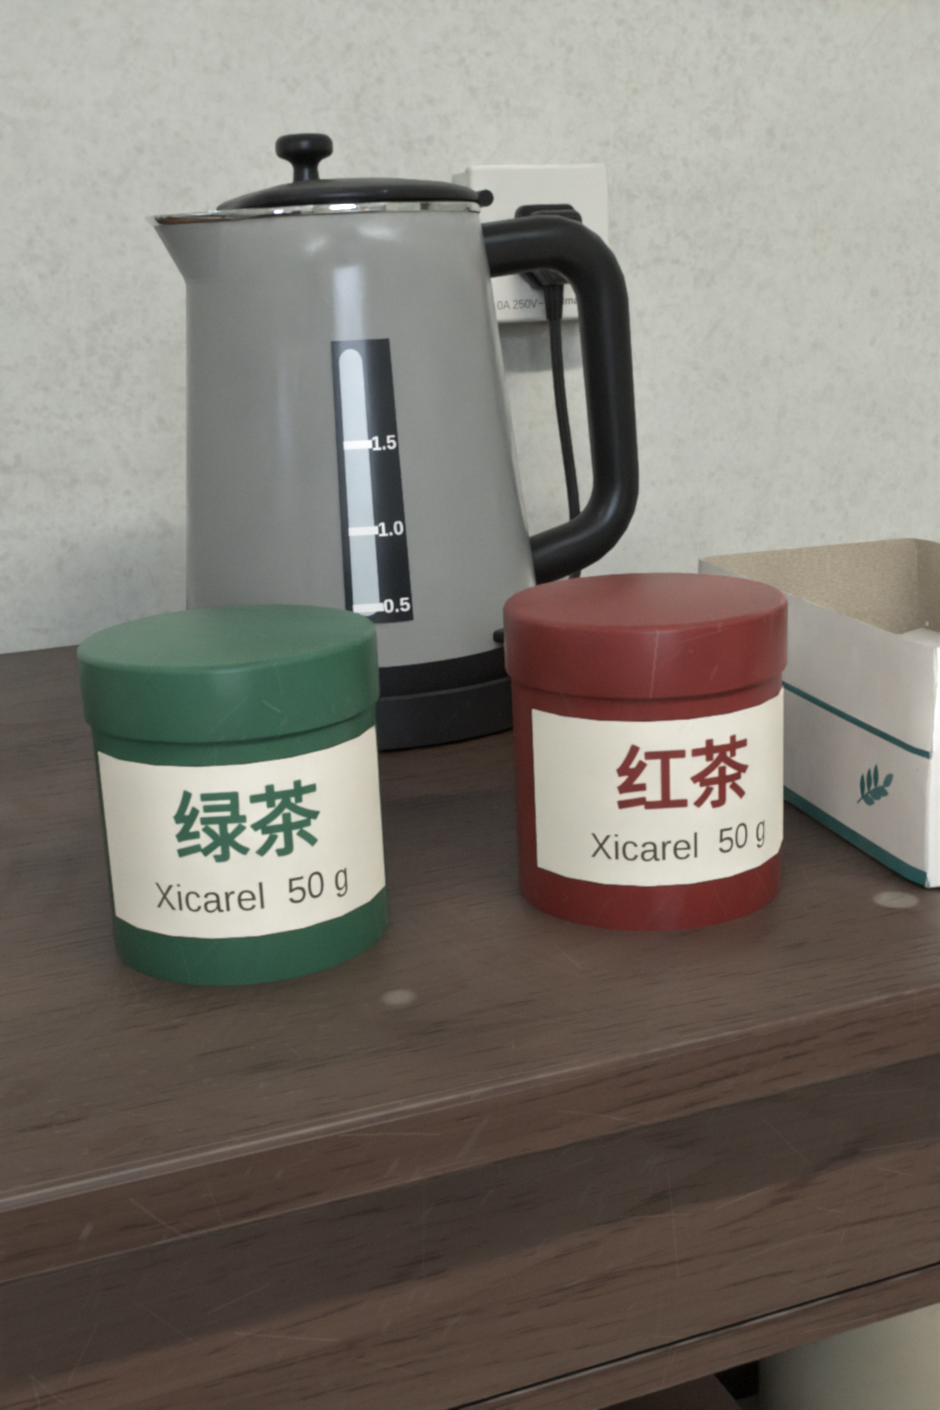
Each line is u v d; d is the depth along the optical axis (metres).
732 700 0.444
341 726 0.431
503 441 0.671
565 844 0.459
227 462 0.647
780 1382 1.023
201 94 0.860
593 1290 0.444
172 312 0.880
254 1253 0.403
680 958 0.437
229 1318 0.404
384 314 0.624
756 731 0.452
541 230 0.695
